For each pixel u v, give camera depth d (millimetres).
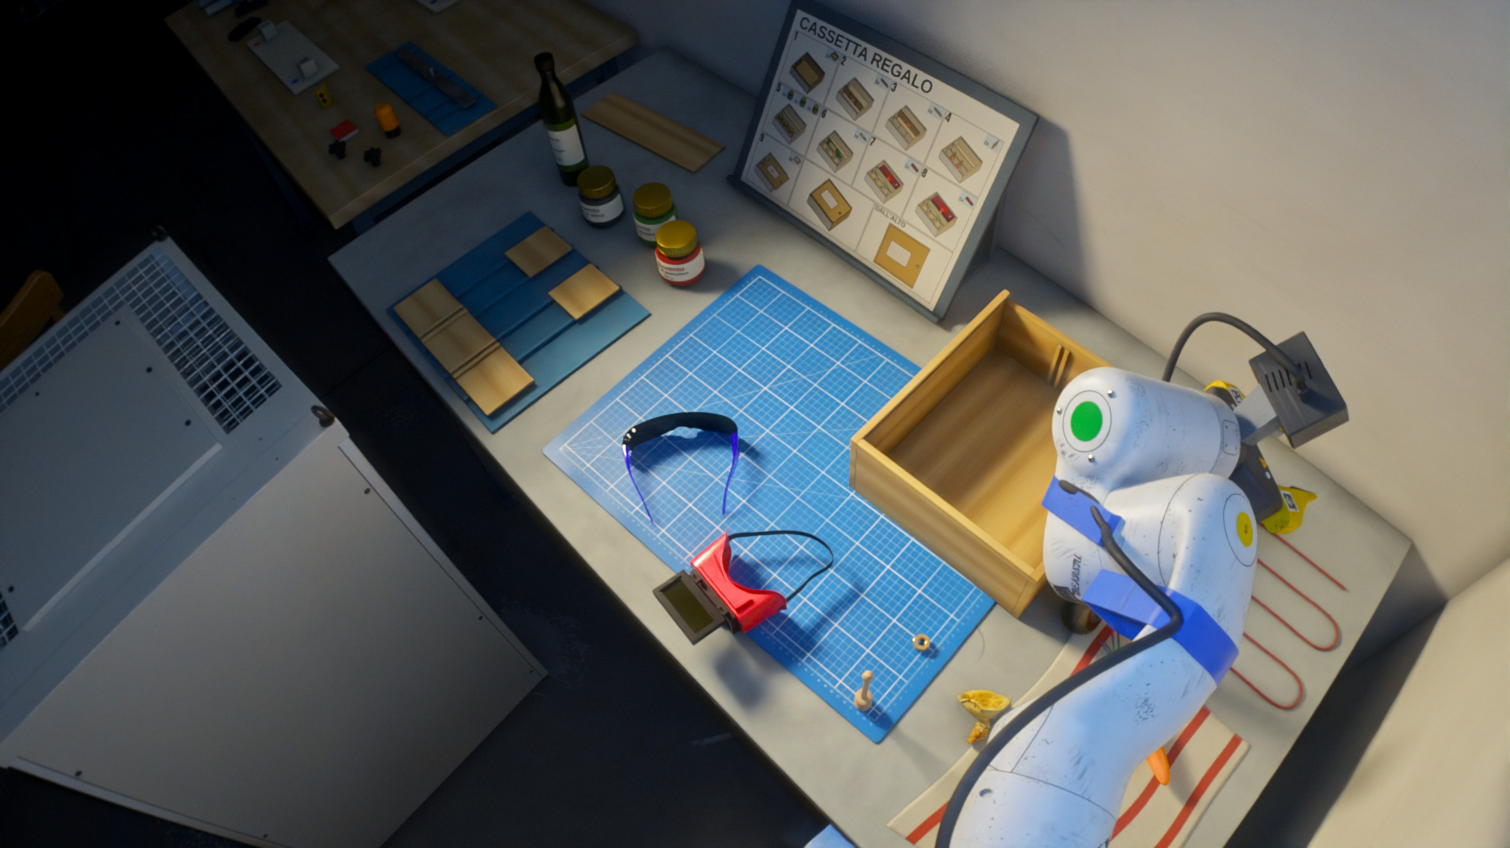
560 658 1933
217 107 3286
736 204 1462
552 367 1293
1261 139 899
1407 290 859
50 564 954
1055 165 1174
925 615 1053
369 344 2479
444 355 1306
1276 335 1050
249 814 1300
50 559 958
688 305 1347
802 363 1269
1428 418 927
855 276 1357
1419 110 731
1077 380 557
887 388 1236
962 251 1232
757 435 1208
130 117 3345
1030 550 1079
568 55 1750
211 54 1937
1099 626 1028
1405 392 936
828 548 1074
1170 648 438
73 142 3304
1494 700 714
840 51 1276
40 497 1011
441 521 2143
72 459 1042
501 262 1411
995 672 1010
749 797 1744
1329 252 915
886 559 1096
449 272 1418
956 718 984
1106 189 1130
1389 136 774
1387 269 865
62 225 2976
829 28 1278
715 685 1026
